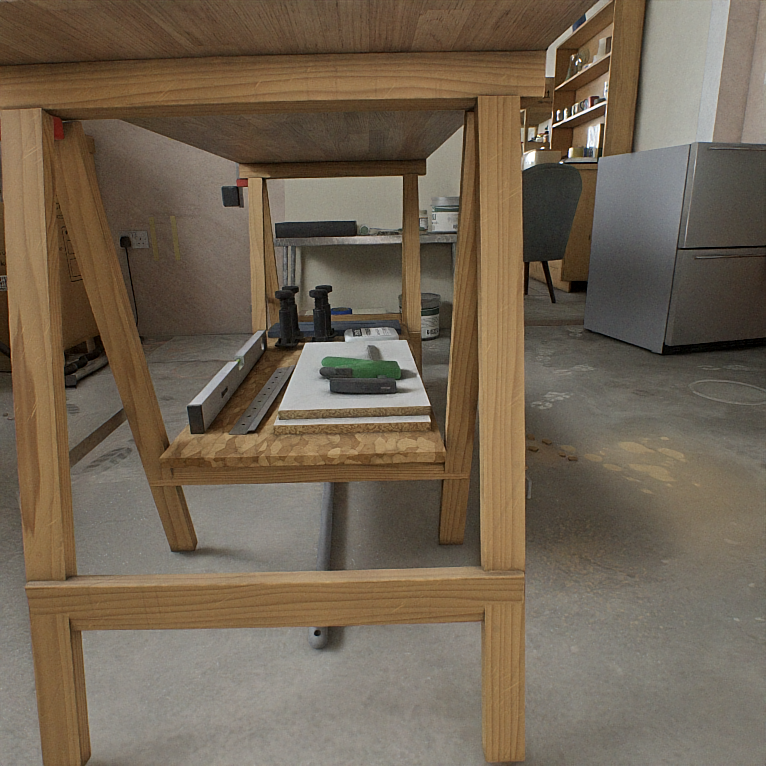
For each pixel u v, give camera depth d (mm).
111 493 1213
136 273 2739
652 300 2244
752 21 2432
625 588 874
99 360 2218
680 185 2038
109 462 1368
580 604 841
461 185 660
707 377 1945
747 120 2539
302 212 2663
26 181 546
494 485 568
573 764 594
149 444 849
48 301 552
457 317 742
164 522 942
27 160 544
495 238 554
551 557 959
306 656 754
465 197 656
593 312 2644
